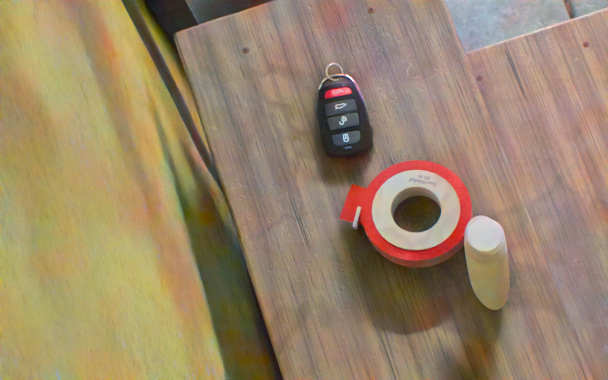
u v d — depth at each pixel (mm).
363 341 1060
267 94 1123
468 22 1631
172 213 1092
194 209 1218
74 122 835
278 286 1080
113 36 1078
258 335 1382
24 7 799
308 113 1114
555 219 1305
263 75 1127
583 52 1344
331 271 1077
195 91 1131
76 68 893
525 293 1054
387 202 1059
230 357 1155
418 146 1095
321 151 1104
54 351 635
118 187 907
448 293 1061
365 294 1069
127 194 930
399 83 1111
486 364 1044
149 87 1181
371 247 1078
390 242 1051
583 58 1343
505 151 1328
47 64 812
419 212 1081
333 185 1095
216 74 1133
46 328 634
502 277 969
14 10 771
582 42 1347
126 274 846
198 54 1139
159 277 951
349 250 1080
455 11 1636
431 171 1062
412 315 1060
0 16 735
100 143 894
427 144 1094
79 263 736
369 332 1061
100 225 817
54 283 673
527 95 1340
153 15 1356
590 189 1308
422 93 1106
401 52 1117
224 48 1138
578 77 1338
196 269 1123
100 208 831
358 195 1077
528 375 1038
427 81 1108
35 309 626
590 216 1301
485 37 1623
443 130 1096
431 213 1079
